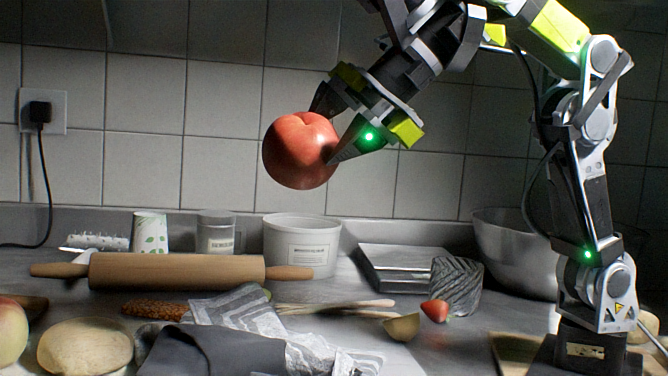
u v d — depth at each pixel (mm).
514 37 733
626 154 1492
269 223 1178
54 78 1225
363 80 684
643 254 1545
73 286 1037
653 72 1472
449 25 645
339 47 1323
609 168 1489
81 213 1254
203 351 730
